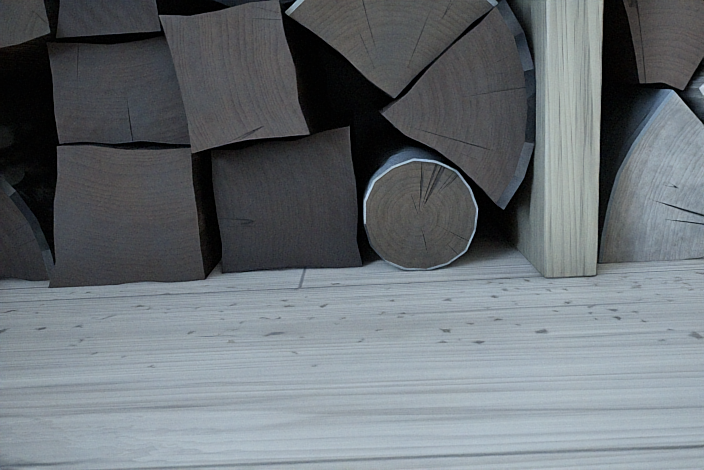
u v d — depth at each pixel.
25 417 0.260
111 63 0.417
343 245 0.442
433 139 0.403
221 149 0.435
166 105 0.422
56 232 0.429
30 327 0.363
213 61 0.399
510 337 0.313
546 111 0.379
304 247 0.443
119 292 0.418
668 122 0.406
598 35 0.370
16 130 0.471
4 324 0.370
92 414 0.260
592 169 0.385
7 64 0.450
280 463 0.219
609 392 0.255
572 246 0.394
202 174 0.450
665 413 0.238
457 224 0.423
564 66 0.373
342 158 0.431
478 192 0.611
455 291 0.385
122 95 0.421
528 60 0.393
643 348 0.293
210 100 0.403
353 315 0.354
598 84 0.375
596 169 0.385
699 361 0.278
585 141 0.382
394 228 0.424
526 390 0.260
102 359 0.313
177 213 0.425
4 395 0.281
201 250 0.432
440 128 0.402
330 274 0.433
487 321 0.335
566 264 0.396
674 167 0.411
